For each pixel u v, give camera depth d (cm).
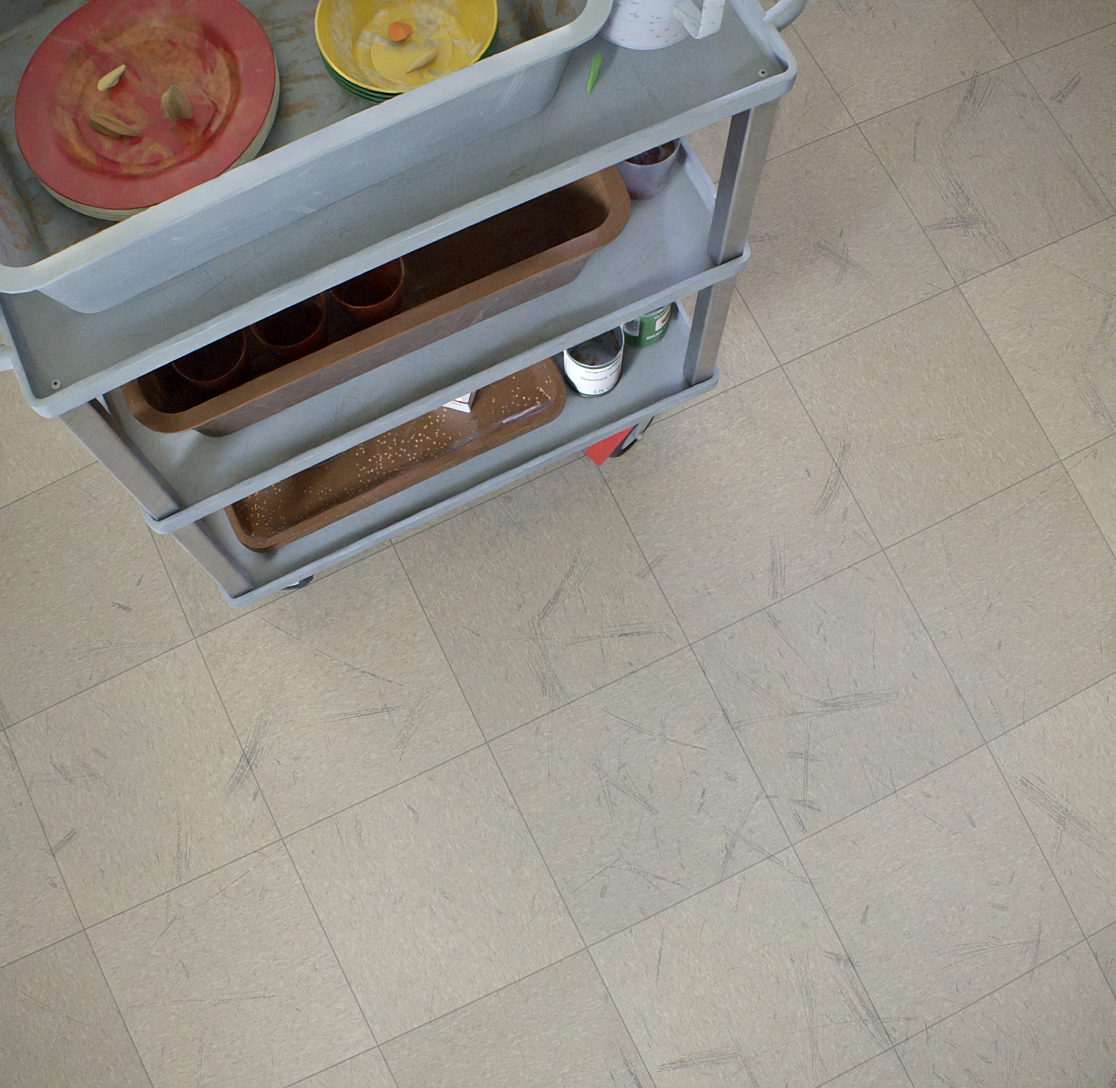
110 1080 186.7
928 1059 187.1
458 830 195.2
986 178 219.2
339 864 194.1
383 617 202.5
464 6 119.6
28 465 208.3
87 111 119.9
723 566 204.1
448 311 140.8
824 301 214.0
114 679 200.4
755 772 197.0
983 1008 188.7
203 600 203.2
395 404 154.4
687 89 122.9
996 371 211.2
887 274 215.1
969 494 206.6
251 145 117.4
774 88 121.2
